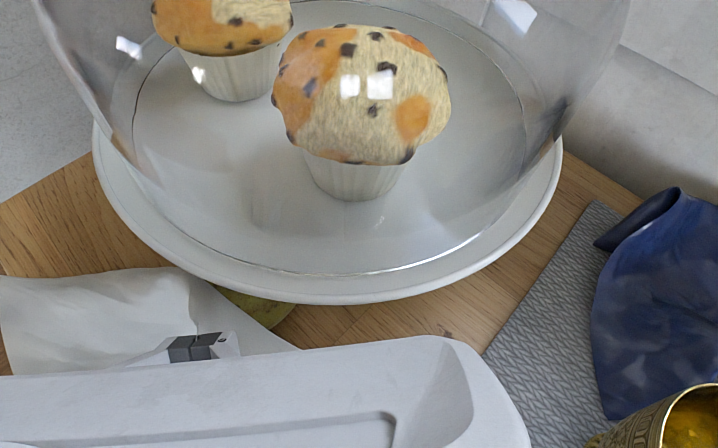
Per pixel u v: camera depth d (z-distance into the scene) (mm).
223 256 165
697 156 301
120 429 80
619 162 356
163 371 107
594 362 248
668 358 232
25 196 302
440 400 78
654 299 277
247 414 83
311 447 74
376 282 161
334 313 266
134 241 286
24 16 505
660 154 323
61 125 649
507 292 282
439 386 84
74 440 77
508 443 57
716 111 272
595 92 332
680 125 297
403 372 95
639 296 278
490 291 282
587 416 232
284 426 80
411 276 163
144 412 86
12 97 559
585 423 229
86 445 78
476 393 74
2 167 611
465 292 280
